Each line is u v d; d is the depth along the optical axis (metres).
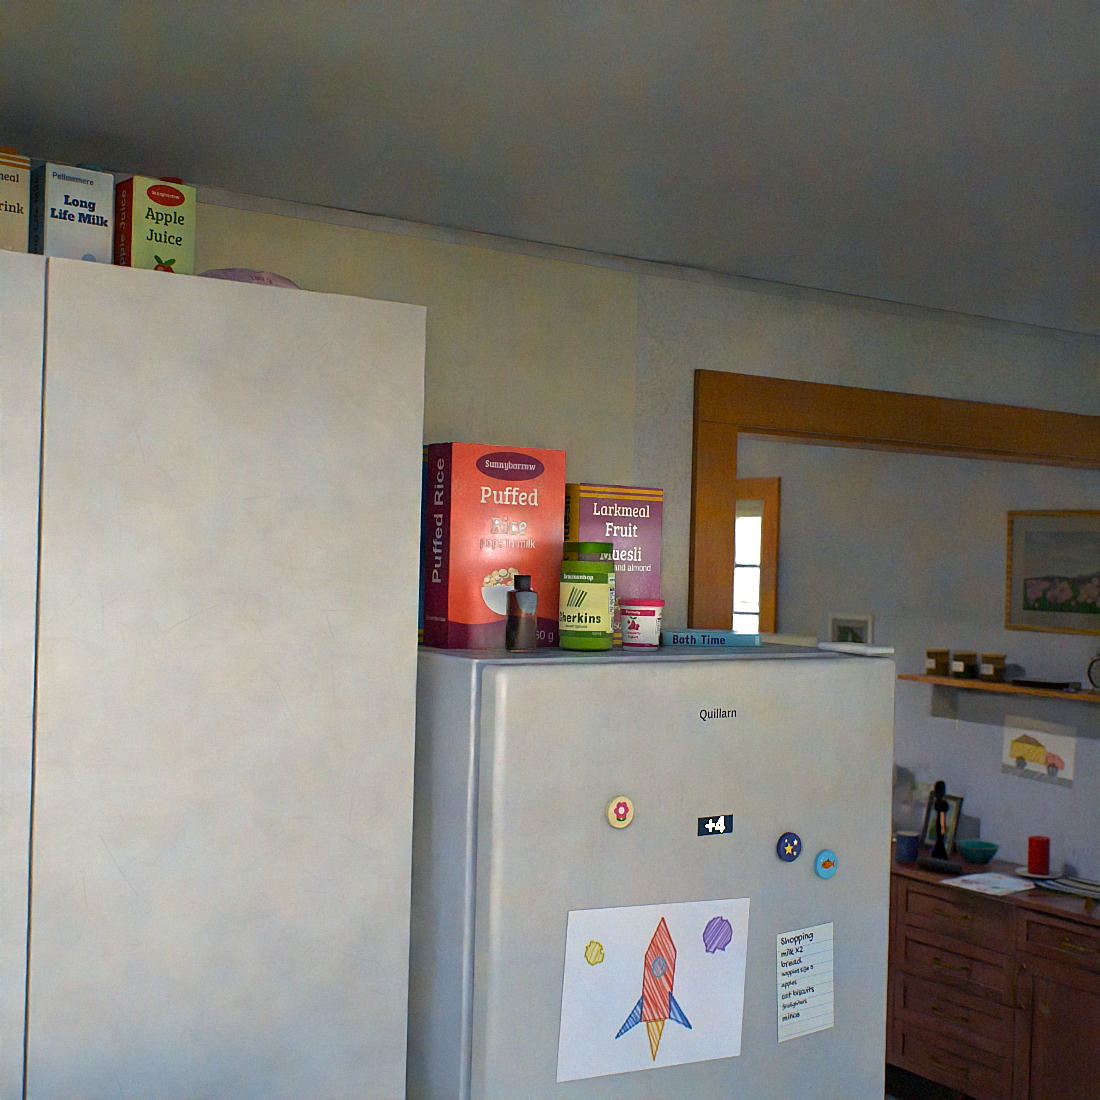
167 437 1.603
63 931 1.548
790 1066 2.025
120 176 2.179
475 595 2.007
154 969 1.603
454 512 1.986
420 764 1.914
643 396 2.741
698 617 2.798
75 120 1.917
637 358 2.732
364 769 1.741
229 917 1.650
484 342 2.548
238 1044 1.658
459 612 1.993
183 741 1.618
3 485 1.508
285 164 2.109
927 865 4.958
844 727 2.073
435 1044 1.865
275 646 1.676
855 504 5.838
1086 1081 4.393
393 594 1.759
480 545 2.011
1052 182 2.094
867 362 3.064
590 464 2.676
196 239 2.260
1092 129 1.837
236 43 1.607
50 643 1.537
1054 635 5.043
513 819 1.769
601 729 1.839
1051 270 2.714
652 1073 1.892
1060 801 5.007
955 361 3.213
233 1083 1.656
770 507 6.225
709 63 1.630
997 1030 4.668
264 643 1.669
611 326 2.698
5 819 1.514
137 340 1.583
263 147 2.022
